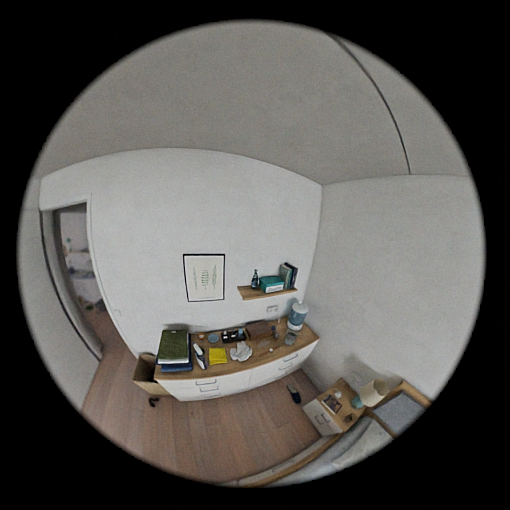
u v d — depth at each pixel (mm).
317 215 1206
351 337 774
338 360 822
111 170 440
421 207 309
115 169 455
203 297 948
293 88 191
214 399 797
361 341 672
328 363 920
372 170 528
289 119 367
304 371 1200
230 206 874
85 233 1174
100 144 249
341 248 990
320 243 1235
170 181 667
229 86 202
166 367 559
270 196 964
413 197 348
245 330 1162
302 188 1055
